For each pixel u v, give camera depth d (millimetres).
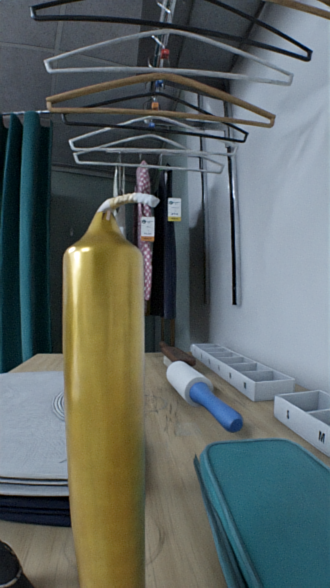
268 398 395
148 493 198
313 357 428
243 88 647
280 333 531
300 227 463
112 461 58
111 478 58
